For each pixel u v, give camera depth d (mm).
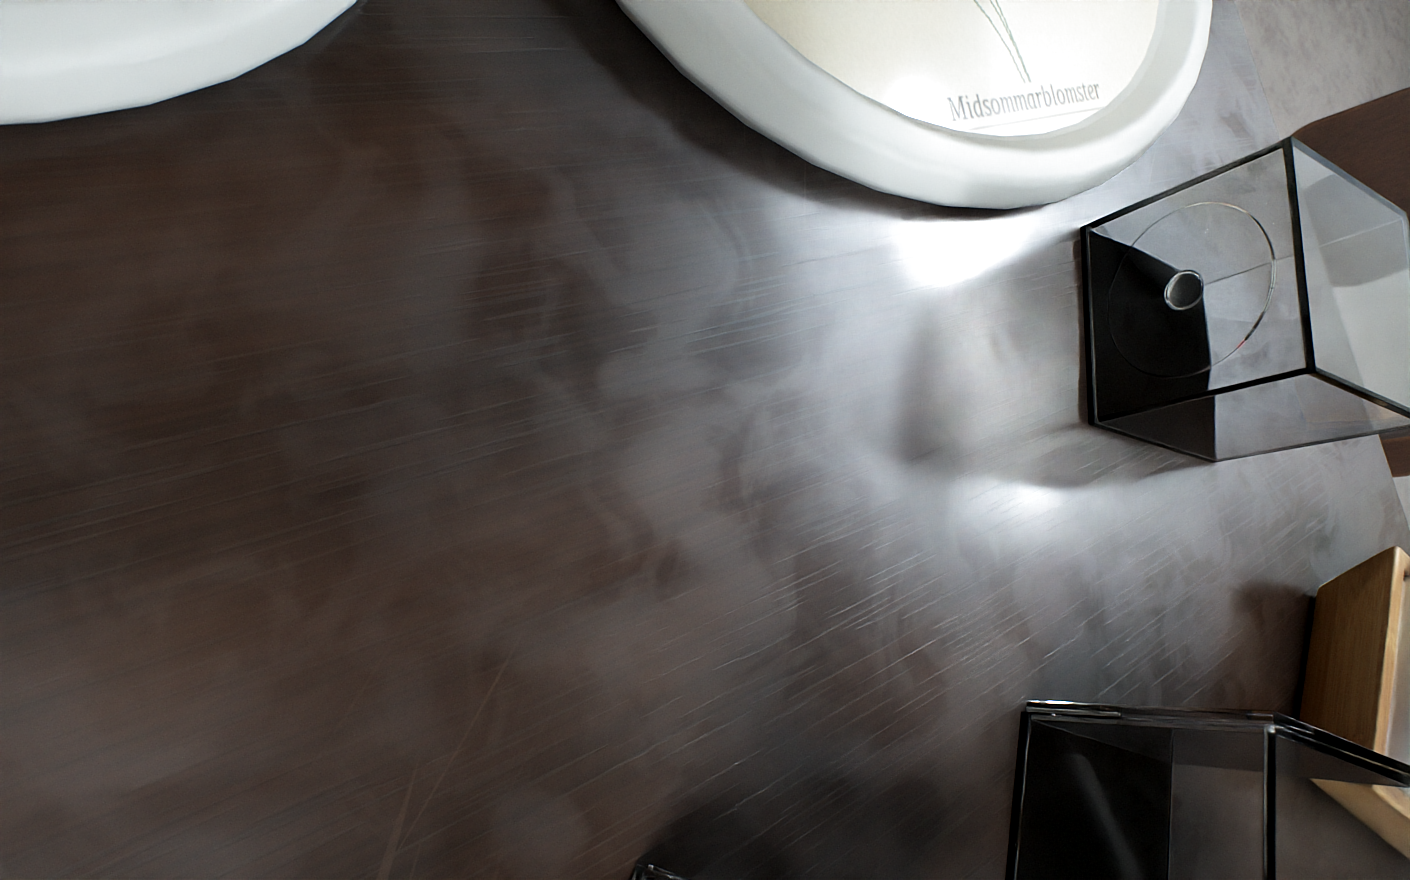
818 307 277
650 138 255
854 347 282
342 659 190
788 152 282
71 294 176
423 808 193
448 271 217
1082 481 329
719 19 252
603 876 211
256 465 188
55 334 173
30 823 159
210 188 193
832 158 279
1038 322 332
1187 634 346
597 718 217
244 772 177
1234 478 383
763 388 261
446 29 228
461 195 222
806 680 250
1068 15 362
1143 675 328
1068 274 347
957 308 310
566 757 211
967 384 306
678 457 242
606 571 225
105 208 182
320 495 193
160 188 187
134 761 168
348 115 211
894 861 255
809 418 267
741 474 251
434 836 193
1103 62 370
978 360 311
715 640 238
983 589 293
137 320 181
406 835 190
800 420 266
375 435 201
